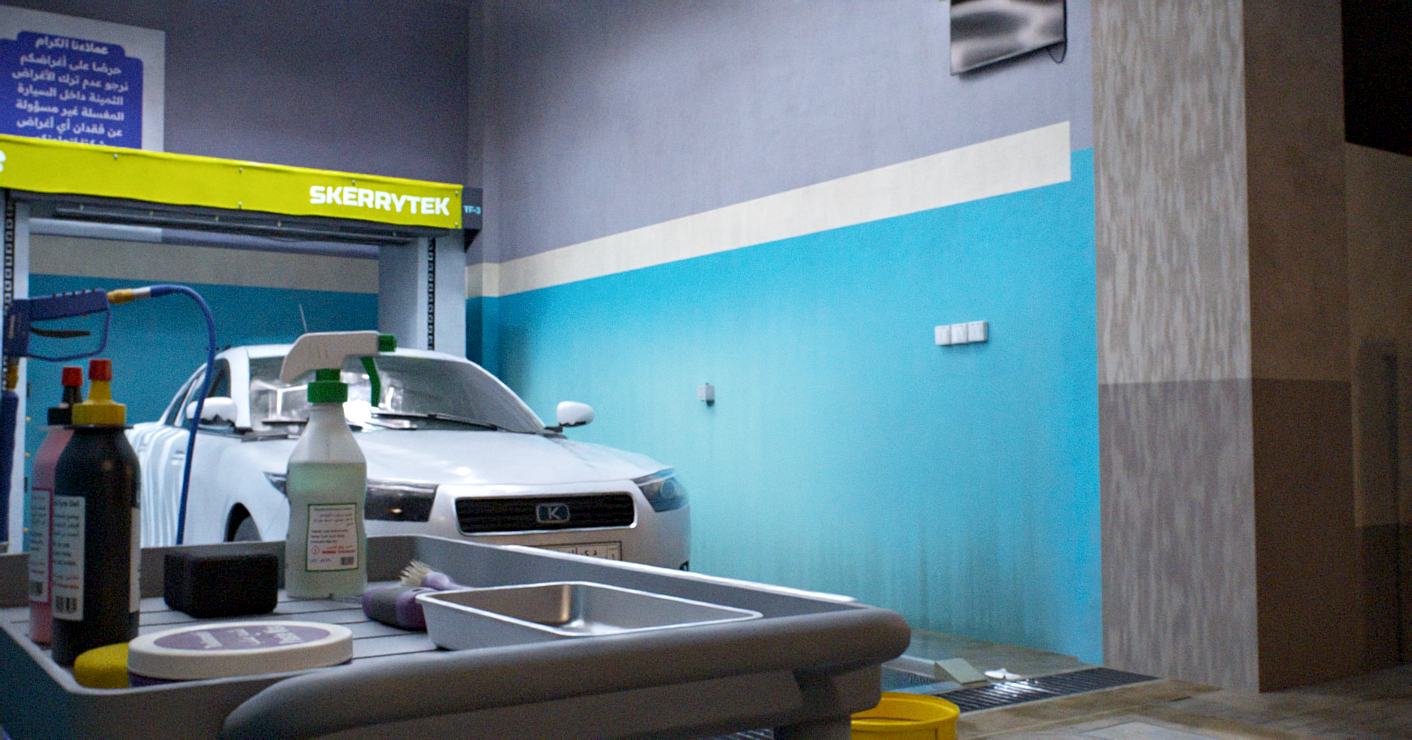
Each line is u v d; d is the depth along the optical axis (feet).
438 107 35.821
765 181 25.660
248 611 3.496
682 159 28.134
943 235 21.584
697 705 2.209
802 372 24.562
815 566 24.114
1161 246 17.703
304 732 1.591
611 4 30.813
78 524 2.720
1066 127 19.513
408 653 2.875
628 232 29.927
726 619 2.729
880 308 22.814
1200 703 15.790
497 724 2.002
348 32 34.471
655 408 28.795
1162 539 17.582
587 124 31.637
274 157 33.240
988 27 20.613
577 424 21.941
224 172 27.715
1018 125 20.293
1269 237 16.905
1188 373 17.310
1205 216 17.154
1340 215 17.875
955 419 21.260
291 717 1.584
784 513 24.914
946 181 21.556
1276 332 16.905
